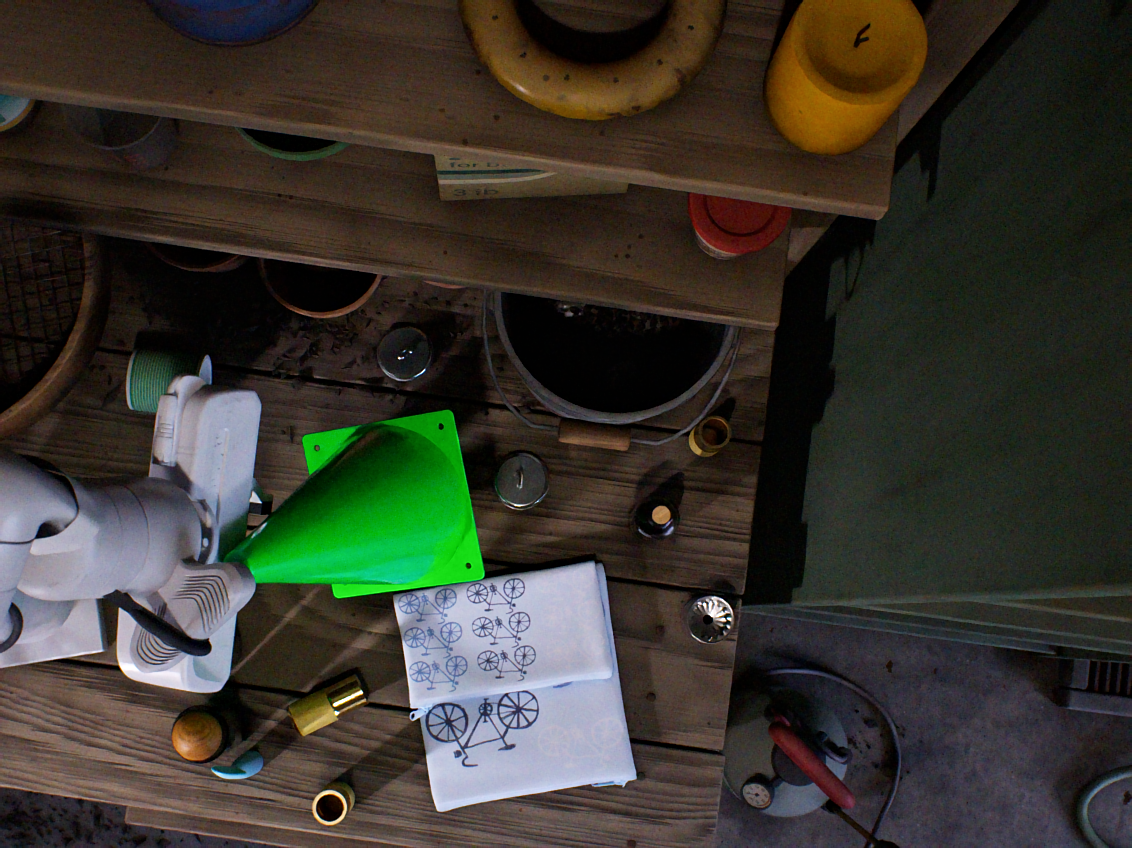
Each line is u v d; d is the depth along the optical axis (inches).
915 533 38.76
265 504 40.86
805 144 28.88
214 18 27.76
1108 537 26.02
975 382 35.35
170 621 35.10
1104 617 37.95
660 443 49.57
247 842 84.40
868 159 29.33
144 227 40.62
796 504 55.91
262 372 54.31
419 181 41.06
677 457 53.89
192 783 51.86
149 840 84.21
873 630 87.21
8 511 29.11
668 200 41.25
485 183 39.65
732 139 29.28
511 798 52.20
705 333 51.45
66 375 51.93
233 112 28.99
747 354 54.48
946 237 39.81
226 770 47.82
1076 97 30.88
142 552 33.84
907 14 26.67
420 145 29.18
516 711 52.37
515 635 52.38
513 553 53.25
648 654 53.02
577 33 29.43
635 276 40.95
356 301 50.16
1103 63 29.51
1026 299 32.40
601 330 53.64
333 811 51.66
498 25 28.21
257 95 29.04
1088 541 26.92
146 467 53.14
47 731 51.88
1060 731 86.87
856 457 46.95
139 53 29.06
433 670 51.93
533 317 53.33
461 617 52.34
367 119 29.06
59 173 40.72
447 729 52.10
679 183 29.30
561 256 40.94
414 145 29.24
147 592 35.01
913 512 39.25
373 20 29.31
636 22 29.51
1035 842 86.02
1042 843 86.03
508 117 29.17
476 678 52.04
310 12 29.22
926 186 42.78
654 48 28.39
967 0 27.73
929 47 30.11
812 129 28.05
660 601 53.27
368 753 52.21
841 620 82.10
